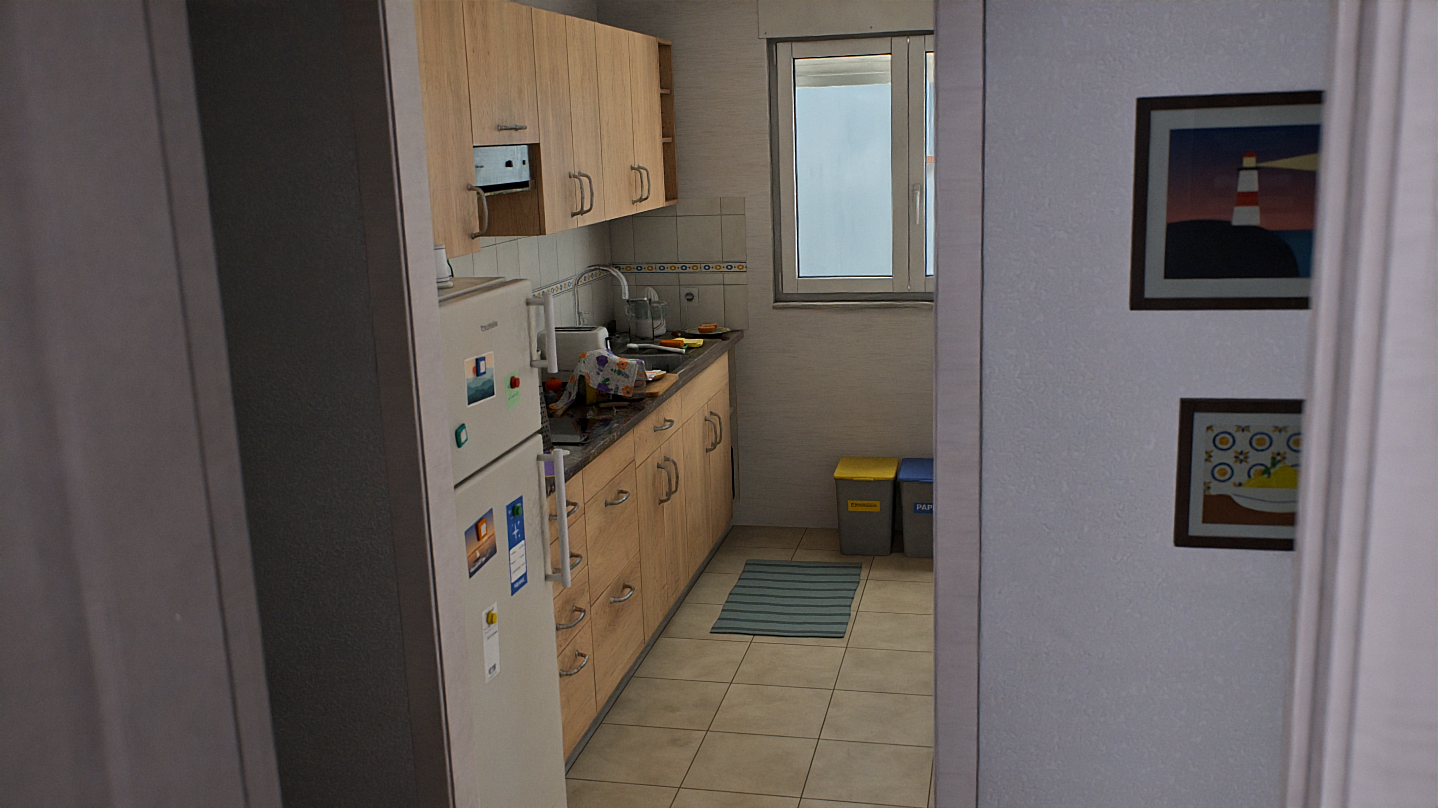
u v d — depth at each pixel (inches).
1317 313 31.71
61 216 31.80
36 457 31.44
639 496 157.39
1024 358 78.47
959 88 75.35
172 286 36.08
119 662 34.16
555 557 127.91
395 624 92.77
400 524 90.24
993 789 85.12
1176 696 80.95
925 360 210.34
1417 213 28.78
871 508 203.15
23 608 30.93
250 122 86.68
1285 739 34.64
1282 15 71.16
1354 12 29.84
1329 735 32.20
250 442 92.17
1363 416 30.37
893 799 130.71
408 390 87.80
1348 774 32.12
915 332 209.71
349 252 87.13
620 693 158.07
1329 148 30.74
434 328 90.28
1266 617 78.60
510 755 110.32
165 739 36.02
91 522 33.14
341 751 96.28
